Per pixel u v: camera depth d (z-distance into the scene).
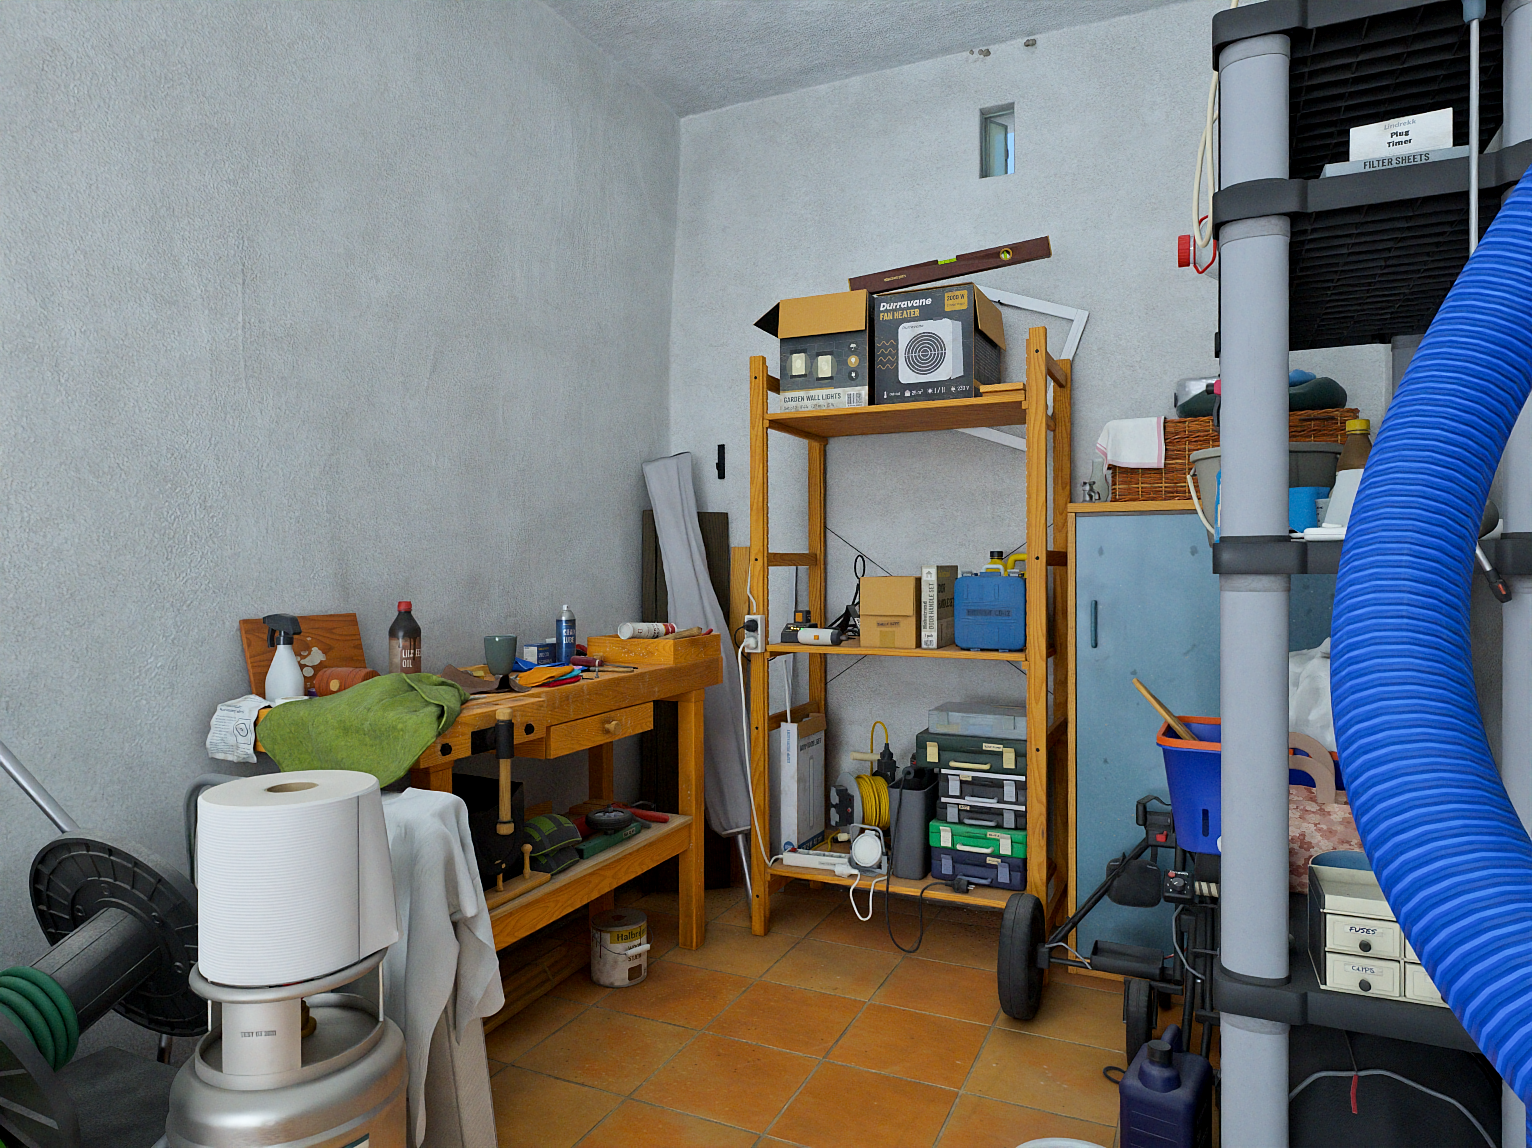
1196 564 2.545
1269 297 1.196
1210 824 1.722
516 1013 2.455
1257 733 1.204
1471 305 0.441
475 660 2.717
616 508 3.351
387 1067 1.332
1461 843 0.322
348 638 2.286
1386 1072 1.275
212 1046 1.347
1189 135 2.908
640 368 3.494
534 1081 2.132
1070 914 2.681
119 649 1.838
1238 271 1.211
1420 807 0.336
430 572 2.562
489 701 2.042
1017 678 3.133
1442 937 0.312
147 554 1.883
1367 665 0.382
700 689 2.877
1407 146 1.181
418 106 2.486
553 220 3.008
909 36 3.094
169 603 1.925
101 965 1.372
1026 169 3.117
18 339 1.684
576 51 3.050
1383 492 0.426
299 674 2.021
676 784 3.393
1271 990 1.190
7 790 1.666
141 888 1.413
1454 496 0.413
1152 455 2.576
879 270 3.322
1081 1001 2.511
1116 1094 2.072
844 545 3.385
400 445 2.467
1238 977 1.215
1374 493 0.431
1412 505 0.414
